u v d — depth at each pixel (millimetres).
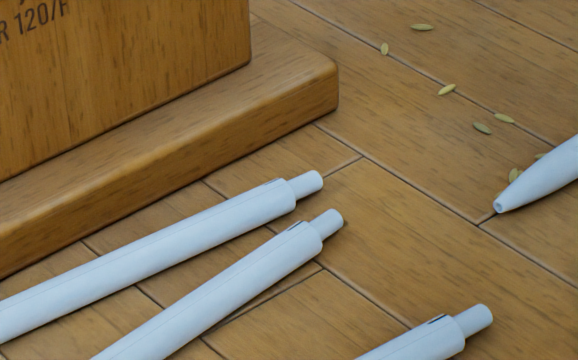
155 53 507
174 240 479
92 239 499
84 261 491
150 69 508
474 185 500
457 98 538
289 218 497
